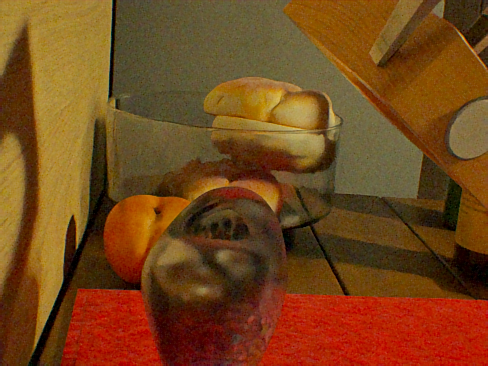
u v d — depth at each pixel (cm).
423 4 32.6
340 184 113.1
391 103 34.9
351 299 66.9
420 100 35.4
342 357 55.8
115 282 67.4
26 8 43.0
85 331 56.6
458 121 36.7
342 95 109.9
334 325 61.2
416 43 34.9
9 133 40.8
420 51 34.5
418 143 45.2
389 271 76.2
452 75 35.3
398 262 79.2
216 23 106.1
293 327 60.2
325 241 84.0
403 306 66.4
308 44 107.8
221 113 79.1
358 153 112.2
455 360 56.9
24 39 43.0
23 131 44.4
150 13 105.0
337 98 110.0
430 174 182.4
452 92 35.8
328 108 79.9
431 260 80.7
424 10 33.0
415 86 34.9
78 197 72.0
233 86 77.8
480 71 35.8
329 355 55.9
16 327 46.1
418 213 99.1
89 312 59.9
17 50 41.4
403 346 58.5
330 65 108.7
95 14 76.0
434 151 37.3
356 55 37.3
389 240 86.4
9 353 44.5
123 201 66.4
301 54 108.0
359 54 37.2
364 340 59.0
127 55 106.1
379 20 37.6
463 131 37.1
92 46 75.3
